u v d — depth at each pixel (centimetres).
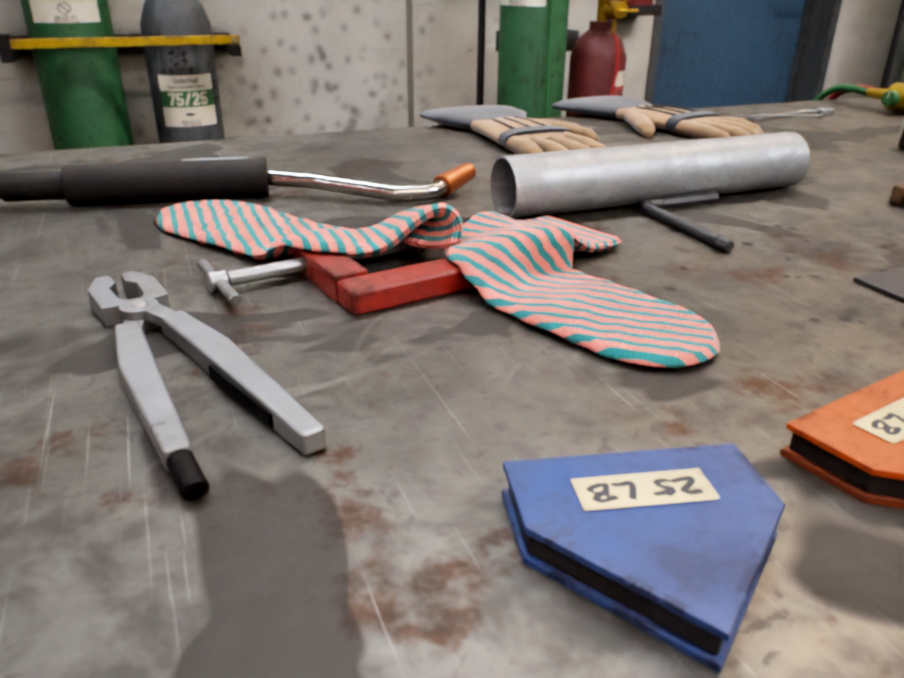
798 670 21.9
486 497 28.9
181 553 26.0
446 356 39.4
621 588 23.4
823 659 22.2
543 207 60.0
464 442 32.2
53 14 204.1
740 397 35.9
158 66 222.2
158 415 31.7
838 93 120.3
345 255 47.8
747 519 25.5
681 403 35.4
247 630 23.0
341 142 87.5
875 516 28.1
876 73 359.9
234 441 32.1
